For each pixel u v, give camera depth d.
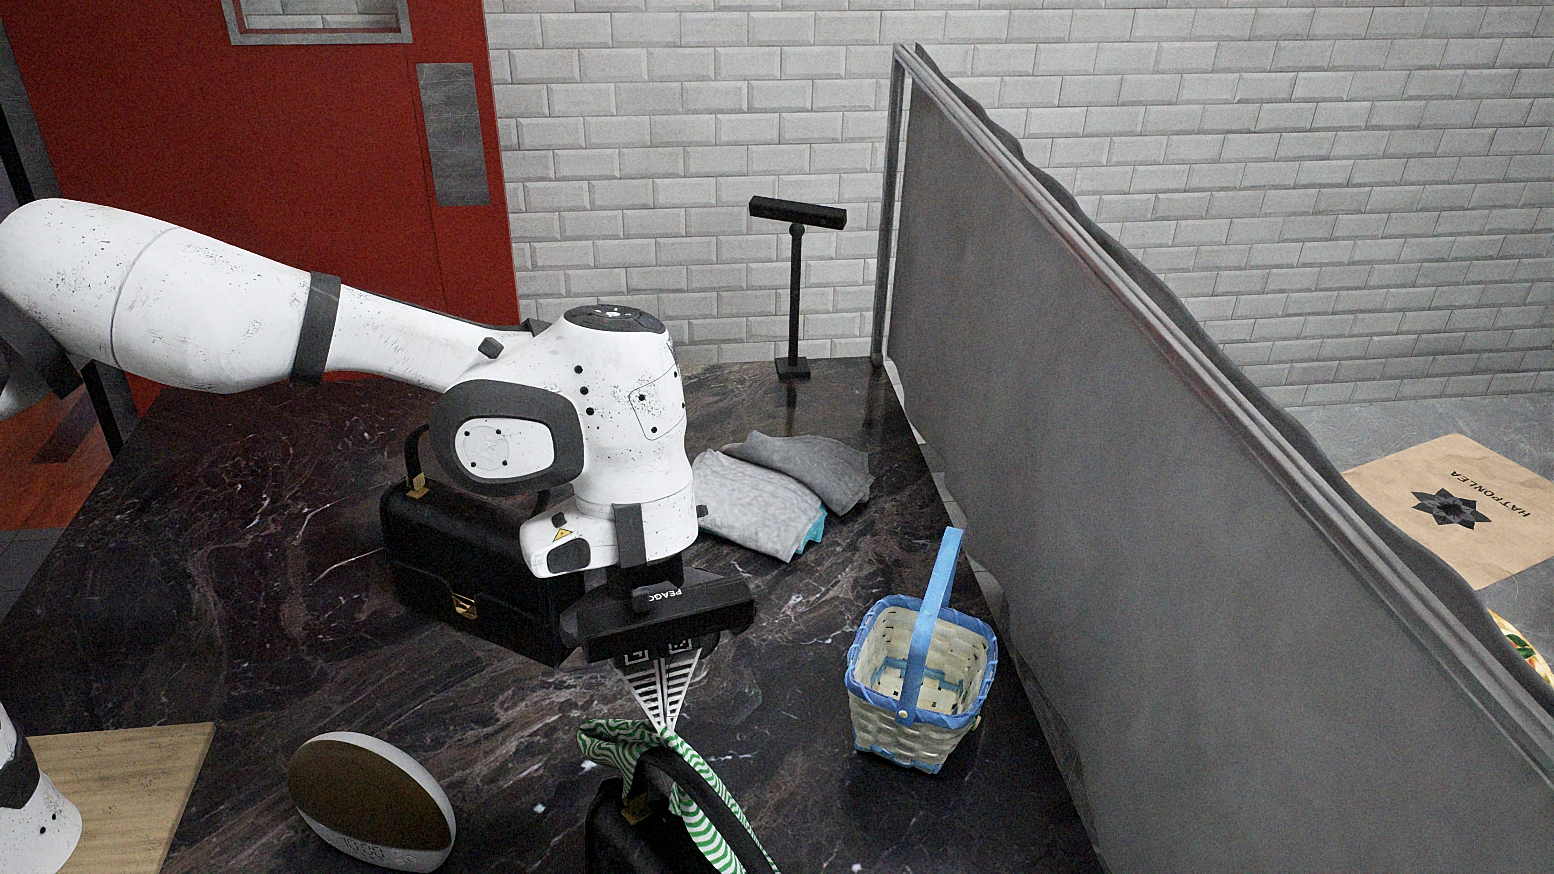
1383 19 2.595
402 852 1.083
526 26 2.334
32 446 3.138
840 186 2.628
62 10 2.021
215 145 2.187
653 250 2.648
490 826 1.165
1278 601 0.814
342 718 1.287
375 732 1.271
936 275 1.693
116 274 0.721
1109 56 2.549
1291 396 3.169
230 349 0.747
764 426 1.856
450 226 2.345
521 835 1.156
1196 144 2.700
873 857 1.142
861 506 1.667
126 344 0.731
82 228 0.730
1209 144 2.705
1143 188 2.744
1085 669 1.236
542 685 1.339
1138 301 0.955
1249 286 2.945
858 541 1.594
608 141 2.490
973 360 1.555
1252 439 0.776
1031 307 1.314
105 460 3.086
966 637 1.308
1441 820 0.651
